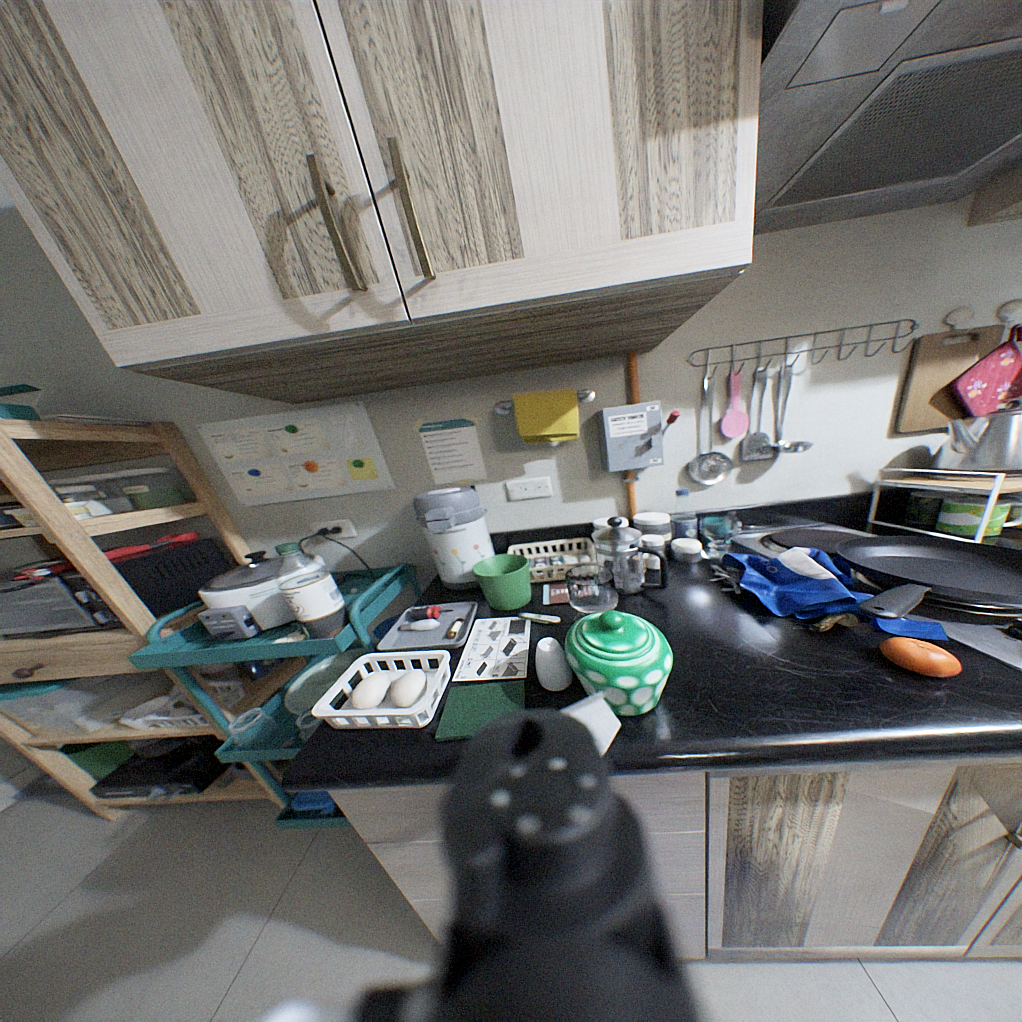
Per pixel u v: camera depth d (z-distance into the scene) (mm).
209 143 329
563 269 361
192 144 330
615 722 263
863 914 414
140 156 334
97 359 699
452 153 326
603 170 328
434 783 286
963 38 307
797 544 646
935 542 518
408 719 340
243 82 311
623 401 701
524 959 61
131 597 611
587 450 744
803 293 618
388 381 634
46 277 643
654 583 587
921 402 670
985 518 564
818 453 732
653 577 612
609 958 61
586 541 794
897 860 362
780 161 425
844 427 709
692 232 345
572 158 326
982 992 465
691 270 358
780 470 749
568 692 352
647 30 291
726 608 476
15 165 340
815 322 635
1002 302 614
